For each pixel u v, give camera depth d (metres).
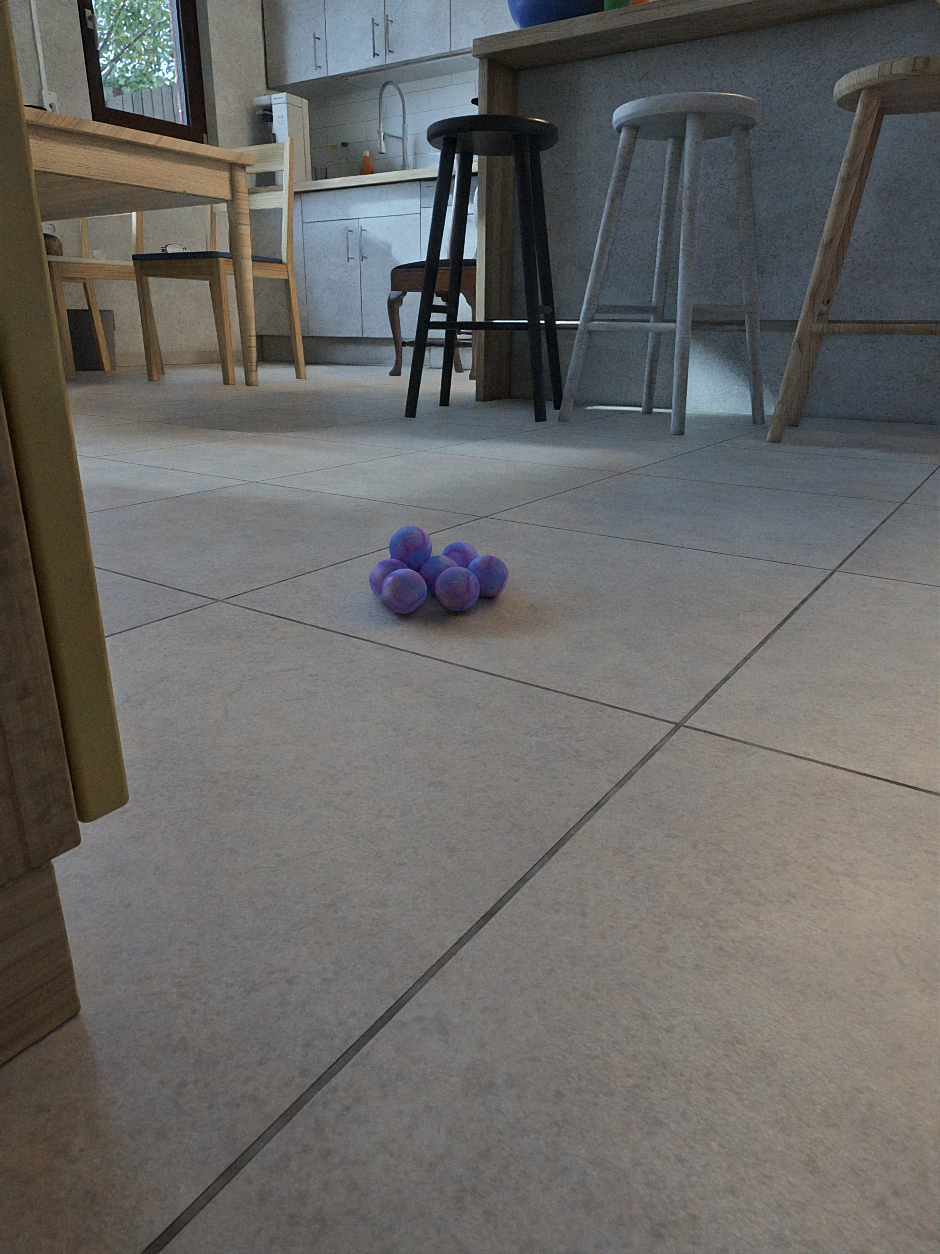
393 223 4.185
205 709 0.502
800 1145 0.237
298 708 0.504
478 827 0.386
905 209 1.917
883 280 1.981
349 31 4.302
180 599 0.700
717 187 2.126
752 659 0.583
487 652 0.592
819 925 0.325
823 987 0.294
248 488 1.172
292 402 2.447
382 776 0.429
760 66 1.999
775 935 0.319
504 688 0.534
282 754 0.450
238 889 0.343
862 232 1.977
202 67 4.444
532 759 0.447
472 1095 0.252
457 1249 0.210
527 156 1.885
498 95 2.282
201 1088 0.253
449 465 1.376
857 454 1.530
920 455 1.524
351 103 4.783
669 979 0.297
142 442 1.611
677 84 2.112
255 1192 0.223
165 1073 0.258
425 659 0.579
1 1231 0.213
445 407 2.335
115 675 0.549
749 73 2.016
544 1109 0.248
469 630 0.635
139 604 0.687
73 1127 0.241
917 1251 0.210
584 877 0.352
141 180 2.557
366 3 4.204
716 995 0.290
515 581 0.757
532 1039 0.272
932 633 0.636
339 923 0.324
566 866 0.359
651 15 1.937
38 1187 0.224
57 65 3.771
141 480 1.225
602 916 0.329
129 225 4.200
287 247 3.260
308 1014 0.281
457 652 0.592
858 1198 0.223
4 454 0.223
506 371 2.587
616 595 0.720
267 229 4.653
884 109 1.630
